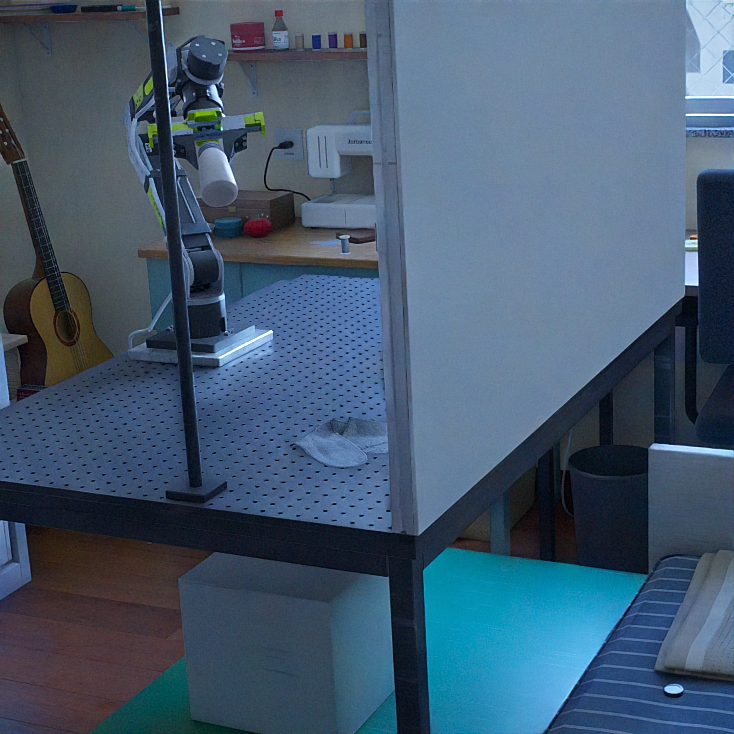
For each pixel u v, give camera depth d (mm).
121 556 3926
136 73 4393
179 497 1995
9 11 4311
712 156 3764
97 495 2040
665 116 2695
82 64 4462
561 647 2808
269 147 4277
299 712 2514
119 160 4499
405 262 1747
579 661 2752
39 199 4660
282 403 2383
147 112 2769
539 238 2148
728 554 2463
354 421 2216
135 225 4538
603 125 2376
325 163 4049
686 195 3818
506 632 2879
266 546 1955
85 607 3637
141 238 4541
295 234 4027
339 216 4033
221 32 4242
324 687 2477
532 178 2104
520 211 2071
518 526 3979
